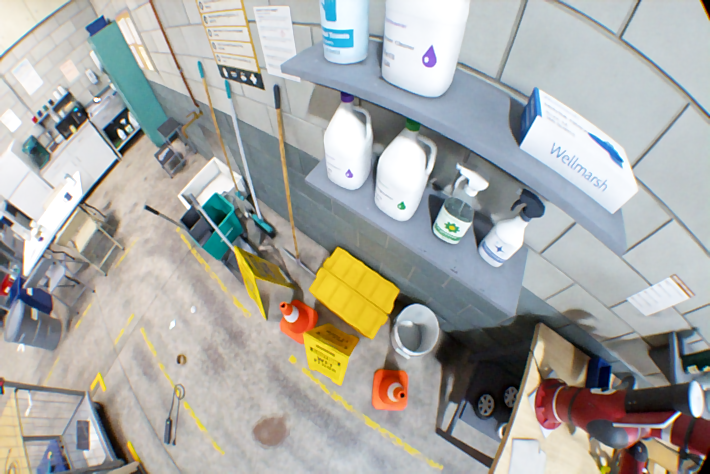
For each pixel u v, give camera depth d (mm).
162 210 2375
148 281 1944
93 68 2155
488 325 1211
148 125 2527
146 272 1992
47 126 1821
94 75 2187
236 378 1569
